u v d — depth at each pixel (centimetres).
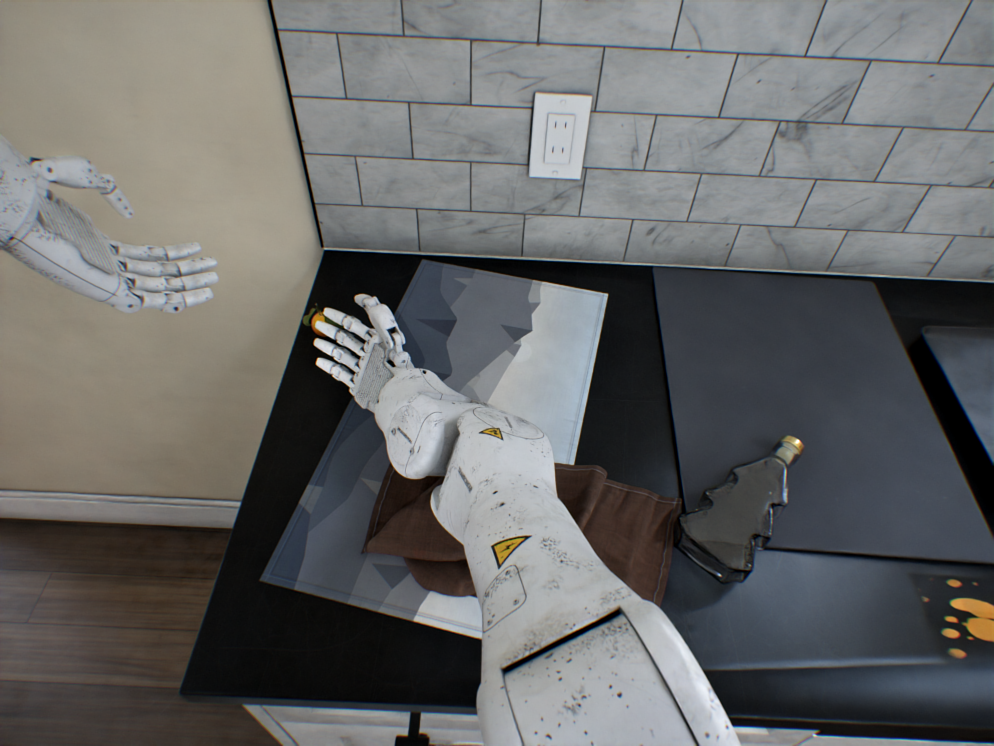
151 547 163.7
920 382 84.6
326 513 69.5
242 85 80.5
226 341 116.0
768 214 91.3
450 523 51.4
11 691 141.2
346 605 63.4
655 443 77.2
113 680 143.4
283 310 109.7
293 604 63.3
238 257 101.3
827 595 65.8
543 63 76.5
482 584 39.1
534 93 79.2
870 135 81.9
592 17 72.5
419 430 57.4
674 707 25.1
